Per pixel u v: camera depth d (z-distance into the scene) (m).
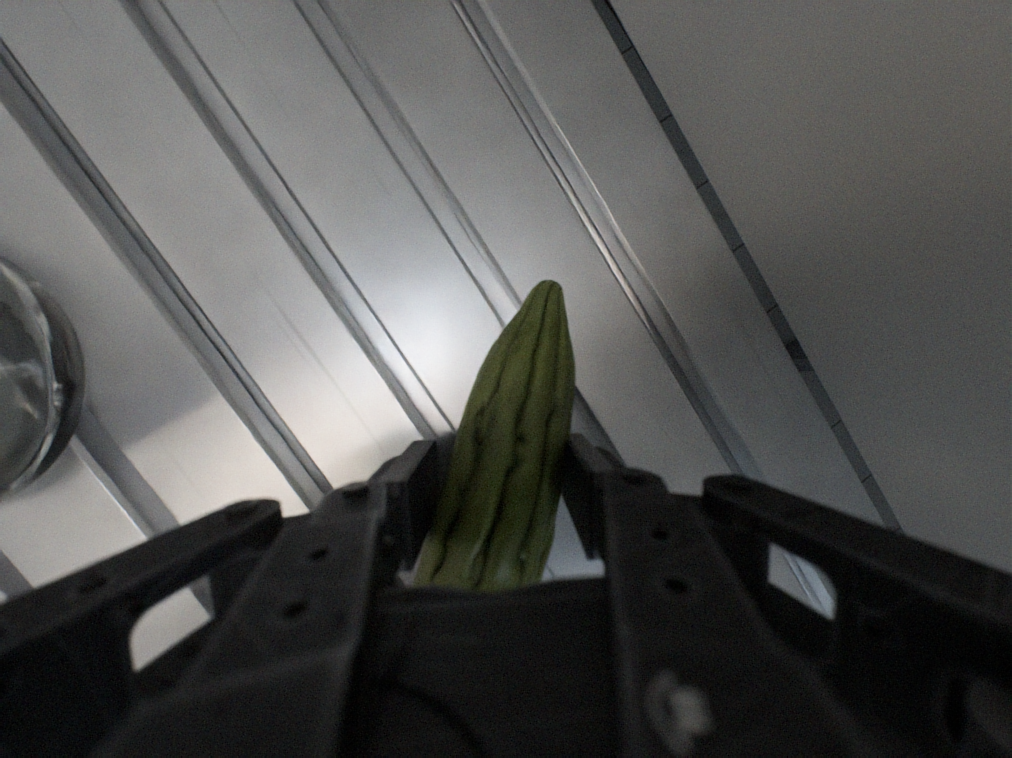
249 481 0.114
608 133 0.125
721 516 0.063
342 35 0.120
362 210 0.116
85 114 0.105
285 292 0.114
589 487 0.079
